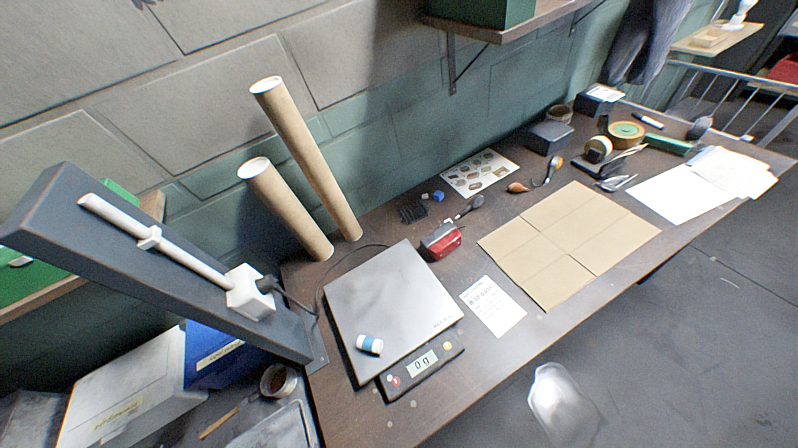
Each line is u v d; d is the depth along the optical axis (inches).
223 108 24.03
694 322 52.39
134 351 31.56
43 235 10.39
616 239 29.90
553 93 44.95
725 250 59.42
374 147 34.48
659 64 42.60
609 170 35.51
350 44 25.67
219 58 21.77
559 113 45.68
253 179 24.98
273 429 28.19
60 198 11.81
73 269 11.63
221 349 29.40
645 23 39.12
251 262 36.64
